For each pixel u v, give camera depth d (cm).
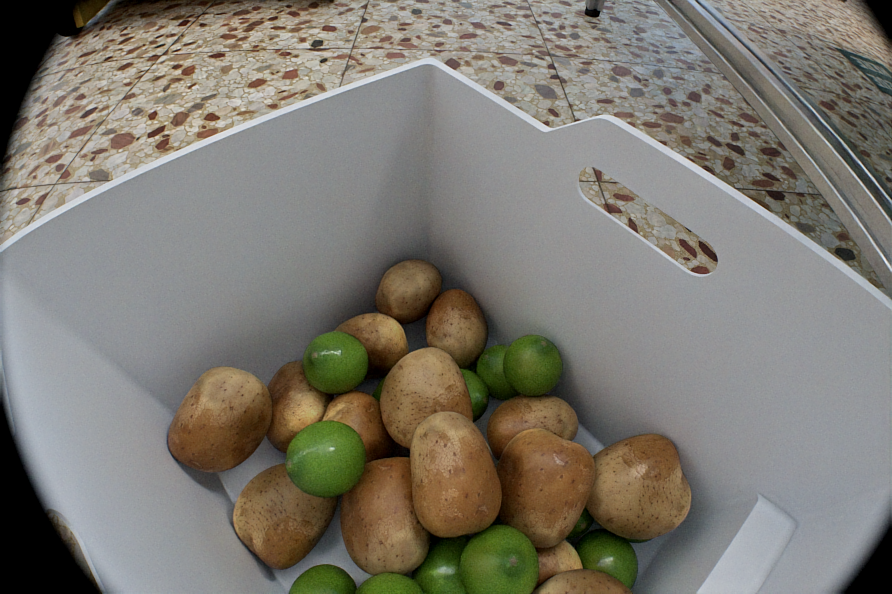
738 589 24.0
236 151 25.5
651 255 25.3
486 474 27.0
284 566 29.9
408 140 35.3
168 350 31.1
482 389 38.8
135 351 28.9
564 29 104.8
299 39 92.1
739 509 29.0
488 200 35.0
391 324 40.3
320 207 33.3
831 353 19.3
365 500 28.8
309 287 38.3
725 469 29.4
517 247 35.3
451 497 25.3
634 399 33.7
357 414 33.5
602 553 30.9
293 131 27.5
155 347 30.0
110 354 27.4
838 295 17.8
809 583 19.6
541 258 33.6
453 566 28.2
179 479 27.8
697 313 24.8
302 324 40.9
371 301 46.7
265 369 41.1
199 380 29.9
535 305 37.7
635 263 26.5
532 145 28.1
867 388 18.4
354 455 28.4
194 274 28.8
